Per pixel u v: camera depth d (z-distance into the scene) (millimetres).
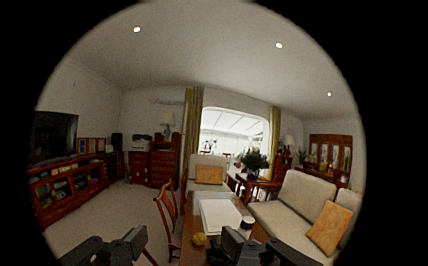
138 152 2124
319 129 1676
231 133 6659
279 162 2237
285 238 490
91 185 1232
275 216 814
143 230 77
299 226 557
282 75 972
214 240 416
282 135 2544
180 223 884
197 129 2449
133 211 1327
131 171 2210
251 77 1415
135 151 2113
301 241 376
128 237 56
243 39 569
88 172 1169
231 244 68
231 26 390
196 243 428
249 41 570
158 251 764
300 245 341
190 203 898
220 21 339
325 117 1195
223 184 1808
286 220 708
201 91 2273
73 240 306
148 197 1844
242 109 2421
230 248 68
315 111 1341
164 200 694
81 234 476
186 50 962
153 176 2230
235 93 2235
